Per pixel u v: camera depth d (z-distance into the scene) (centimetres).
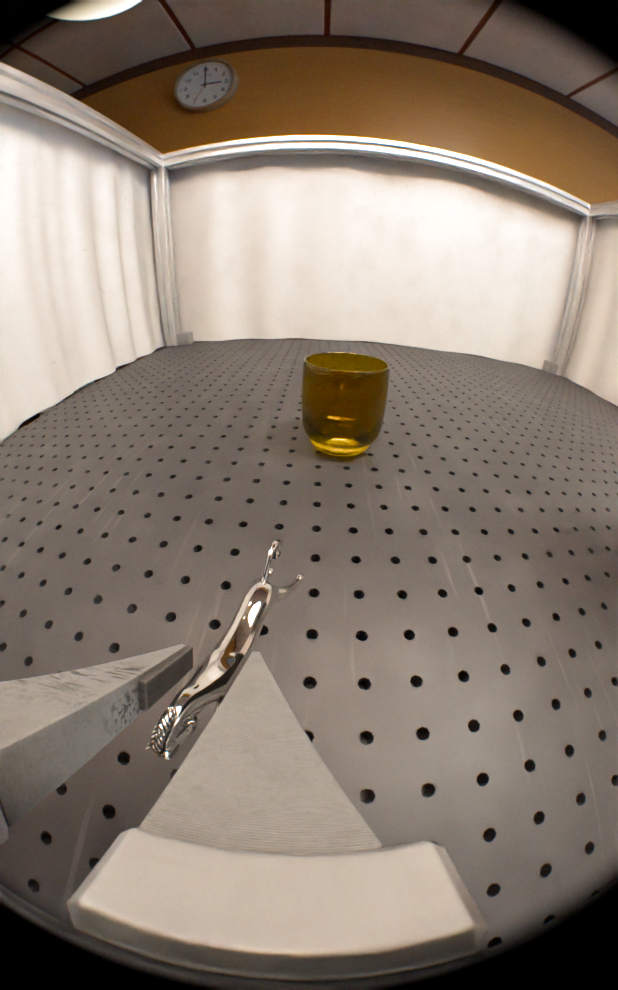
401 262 67.3
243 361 58.7
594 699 8.1
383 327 79.3
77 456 27.7
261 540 18.9
